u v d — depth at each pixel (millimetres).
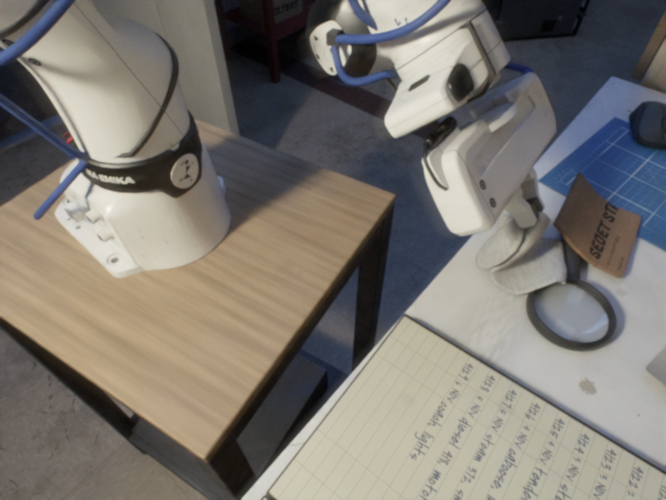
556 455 357
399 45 374
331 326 1316
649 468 350
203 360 435
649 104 642
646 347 432
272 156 642
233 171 620
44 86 361
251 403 428
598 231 515
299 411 902
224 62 1306
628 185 580
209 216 510
